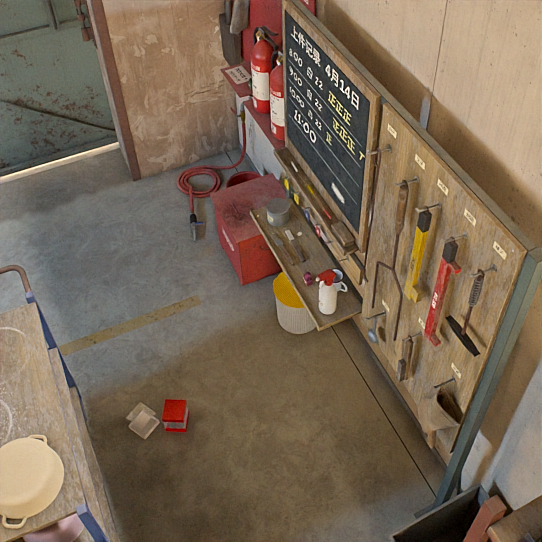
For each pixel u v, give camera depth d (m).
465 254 1.866
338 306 2.810
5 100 4.031
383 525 2.797
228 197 3.655
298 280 2.909
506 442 2.363
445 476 2.531
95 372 3.320
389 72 2.334
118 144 4.595
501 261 1.708
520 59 1.683
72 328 3.508
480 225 1.749
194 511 2.834
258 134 4.062
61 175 4.366
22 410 2.208
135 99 3.942
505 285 1.725
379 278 2.500
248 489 2.907
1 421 2.177
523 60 1.674
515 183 1.863
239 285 3.726
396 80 2.306
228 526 2.791
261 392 3.252
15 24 3.764
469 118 1.973
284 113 2.962
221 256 3.877
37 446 2.031
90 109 4.353
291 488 2.912
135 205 4.171
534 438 2.177
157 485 2.914
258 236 3.482
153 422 3.130
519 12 1.632
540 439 2.144
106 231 4.011
